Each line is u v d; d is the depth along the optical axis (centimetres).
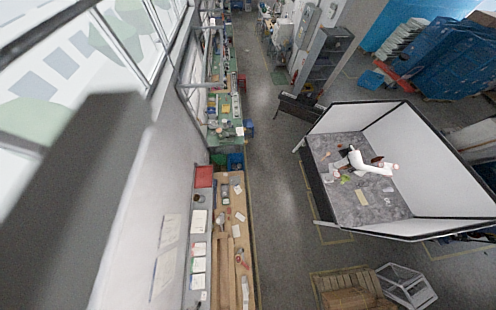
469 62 300.6
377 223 168.6
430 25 363.2
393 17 419.7
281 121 348.7
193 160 152.6
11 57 22.6
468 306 175.9
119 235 54.3
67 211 8.1
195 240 121.5
